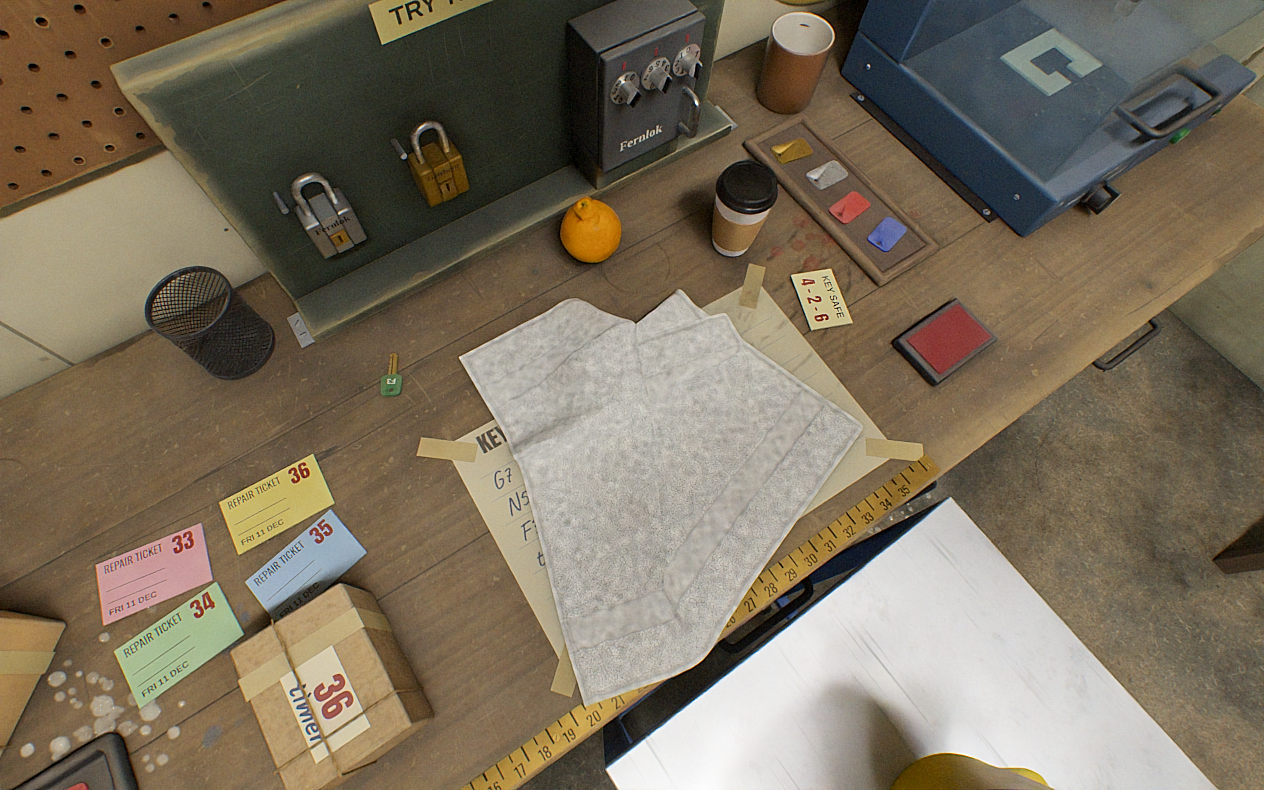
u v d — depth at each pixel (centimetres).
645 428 64.4
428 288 73.2
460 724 55.3
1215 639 146.6
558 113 70.7
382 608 59.1
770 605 142.1
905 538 63.9
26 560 60.1
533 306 72.5
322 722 47.9
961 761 54.5
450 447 65.5
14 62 44.3
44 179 51.2
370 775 53.6
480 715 55.6
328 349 69.9
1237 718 140.0
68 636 57.5
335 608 51.3
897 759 56.0
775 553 61.9
